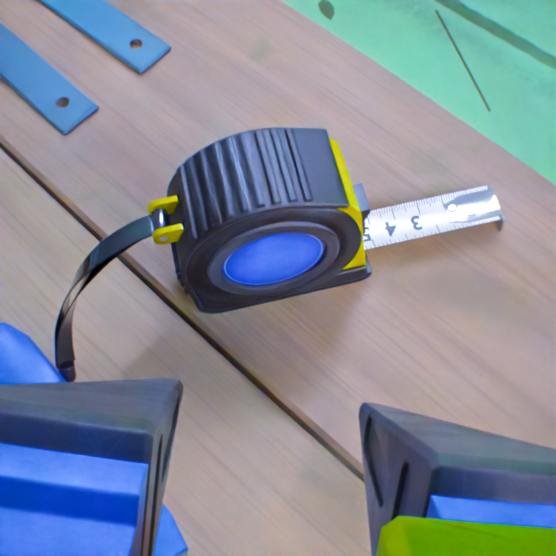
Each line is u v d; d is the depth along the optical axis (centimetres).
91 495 9.0
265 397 29.6
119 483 9.2
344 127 34.7
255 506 27.7
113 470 9.5
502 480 9.9
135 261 32.4
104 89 36.5
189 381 29.9
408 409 28.9
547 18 149.2
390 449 12.5
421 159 33.8
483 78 143.2
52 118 35.5
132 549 8.8
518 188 32.9
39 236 33.1
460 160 33.7
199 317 31.0
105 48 37.4
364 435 15.0
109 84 36.6
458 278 31.2
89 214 33.4
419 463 10.6
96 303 31.6
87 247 32.8
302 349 30.2
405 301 30.9
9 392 10.7
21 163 35.4
